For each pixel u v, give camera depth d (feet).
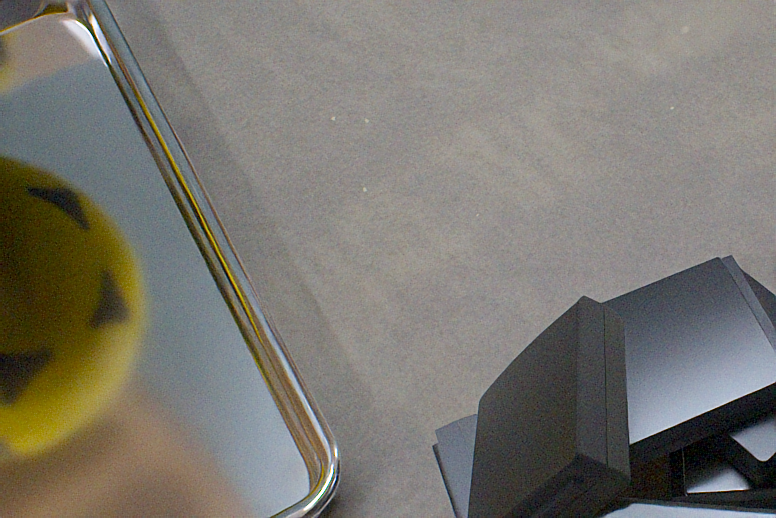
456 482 1.493
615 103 2.169
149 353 1.861
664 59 2.232
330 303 1.920
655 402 1.526
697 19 2.293
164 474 1.745
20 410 1.803
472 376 1.846
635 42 2.257
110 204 2.026
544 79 2.201
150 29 2.268
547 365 1.417
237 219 2.015
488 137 2.121
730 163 2.091
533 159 2.093
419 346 1.876
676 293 1.623
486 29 2.274
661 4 2.316
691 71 2.215
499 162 2.089
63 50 2.230
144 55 2.230
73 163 2.076
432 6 2.309
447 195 2.046
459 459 1.511
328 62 2.222
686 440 1.561
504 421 1.437
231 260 1.755
